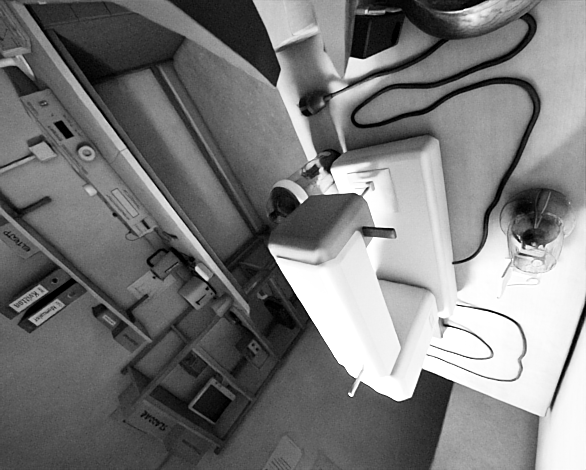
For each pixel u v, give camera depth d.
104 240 1.608
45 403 1.413
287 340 2.513
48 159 1.358
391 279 0.505
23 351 1.338
